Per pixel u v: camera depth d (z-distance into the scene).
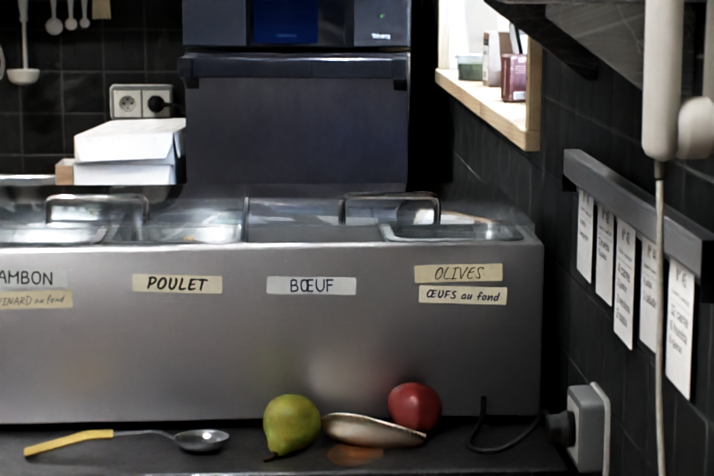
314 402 1.980
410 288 1.961
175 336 1.955
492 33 2.795
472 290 1.965
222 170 3.167
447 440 1.942
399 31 3.080
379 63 3.030
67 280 1.936
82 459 1.870
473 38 3.237
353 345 1.970
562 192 1.977
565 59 1.756
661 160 1.197
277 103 3.135
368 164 3.143
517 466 1.846
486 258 1.960
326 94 3.124
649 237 1.445
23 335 1.945
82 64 3.810
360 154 3.140
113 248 1.934
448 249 1.955
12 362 1.950
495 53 2.802
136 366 1.959
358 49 3.158
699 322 1.355
